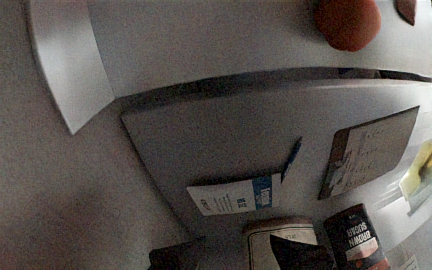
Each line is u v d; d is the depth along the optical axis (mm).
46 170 110
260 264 309
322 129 240
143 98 345
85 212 150
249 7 154
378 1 108
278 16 157
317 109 221
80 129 169
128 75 205
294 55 182
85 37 155
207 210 349
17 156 77
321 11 115
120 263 176
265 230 379
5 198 52
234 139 258
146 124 250
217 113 234
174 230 395
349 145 250
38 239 73
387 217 407
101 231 166
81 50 152
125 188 244
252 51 184
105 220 181
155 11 159
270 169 293
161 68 200
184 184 327
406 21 103
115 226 196
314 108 221
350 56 170
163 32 174
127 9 154
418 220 276
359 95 200
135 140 269
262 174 302
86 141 177
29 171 88
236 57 190
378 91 190
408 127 214
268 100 219
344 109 217
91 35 166
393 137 234
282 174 290
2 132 61
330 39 130
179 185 330
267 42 177
